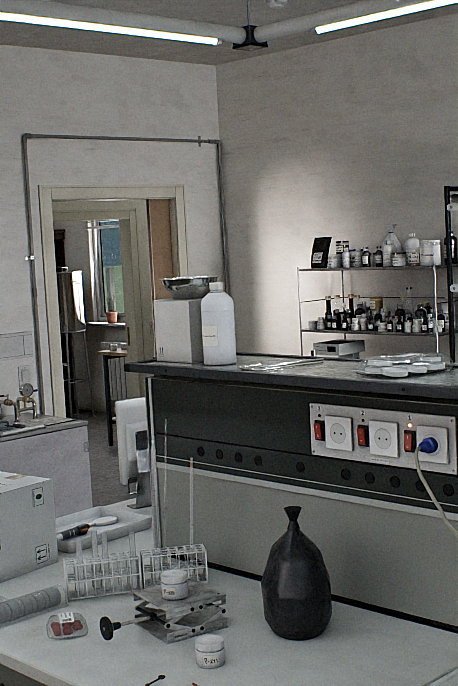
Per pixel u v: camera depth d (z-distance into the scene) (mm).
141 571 2942
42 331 6344
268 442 2845
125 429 3792
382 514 2594
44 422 5751
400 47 6147
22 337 6195
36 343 6317
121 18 3622
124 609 2750
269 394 2823
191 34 3862
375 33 6263
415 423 2482
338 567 2716
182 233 7072
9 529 3043
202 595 2574
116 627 2506
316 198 6730
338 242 6289
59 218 8477
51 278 6358
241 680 2267
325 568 2529
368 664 2314
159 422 3163
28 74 6209
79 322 11316
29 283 6268
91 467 8890
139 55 6693
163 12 5465
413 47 6083
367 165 6413
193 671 2328
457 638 2432
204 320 2954
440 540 2477
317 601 2453
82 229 11730
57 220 8464
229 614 2674
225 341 2945
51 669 2369
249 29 4029
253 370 2767
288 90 6800
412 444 2486
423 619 2540
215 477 3008
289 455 2794
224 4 5353
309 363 2887
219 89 7244
